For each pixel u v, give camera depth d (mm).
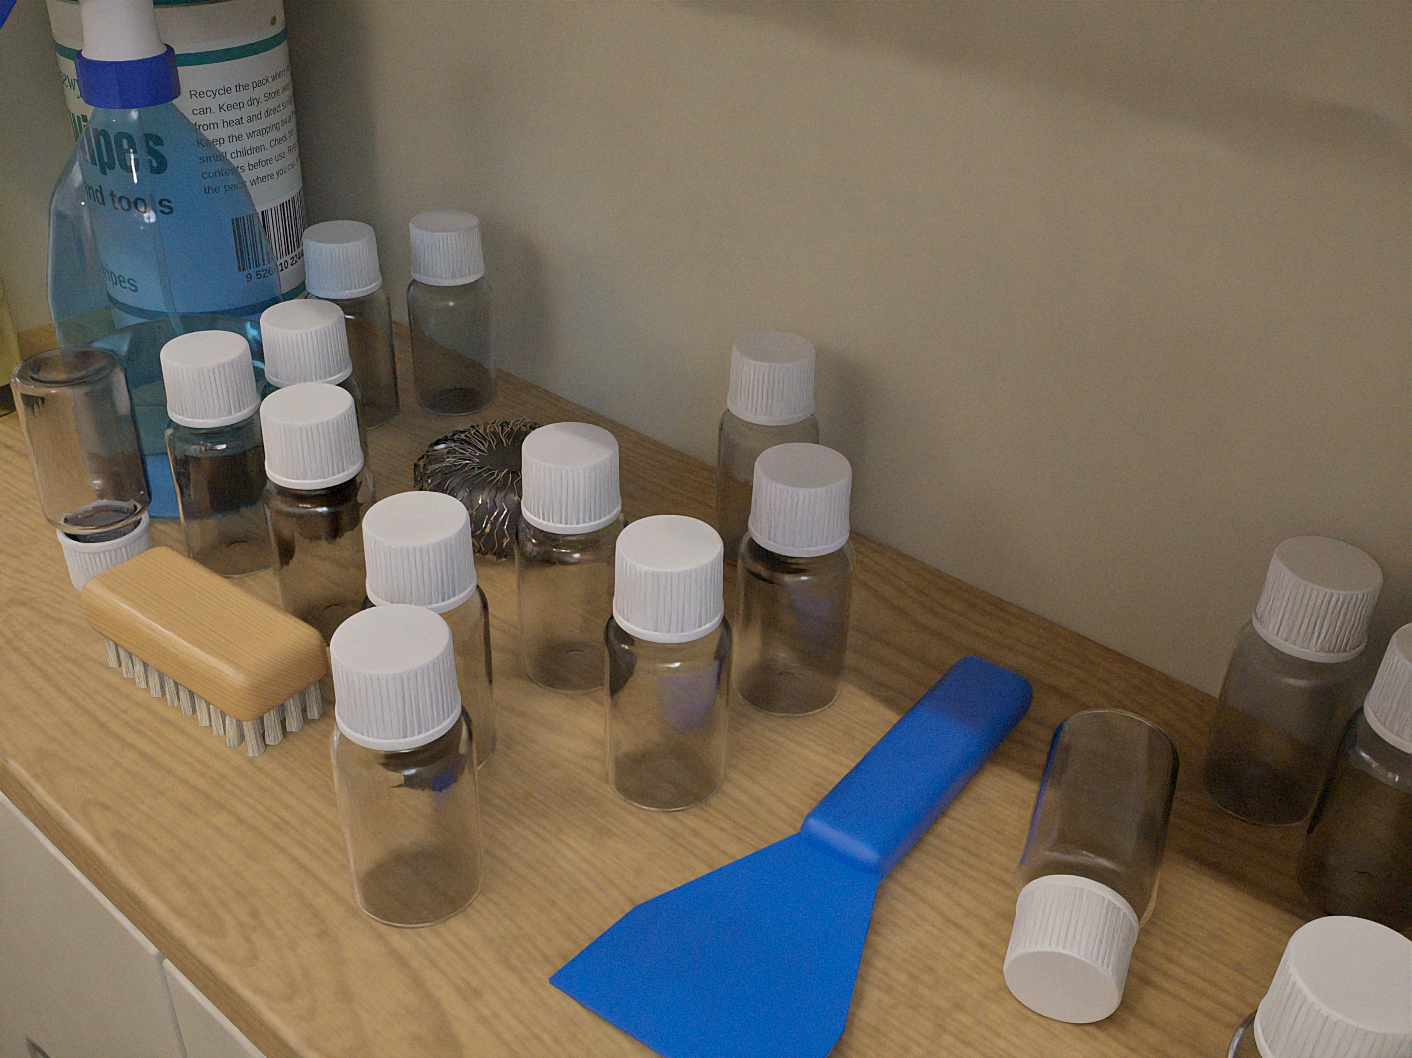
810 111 494
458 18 597
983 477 507
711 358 575
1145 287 436
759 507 425
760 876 387
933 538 534
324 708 454
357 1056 342
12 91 644
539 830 411
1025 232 456
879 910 389
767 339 502
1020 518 503
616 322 605
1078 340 459
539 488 427
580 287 612
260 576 516
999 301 473
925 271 488
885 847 390
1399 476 405
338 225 586
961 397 499
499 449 540
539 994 360
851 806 401
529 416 630
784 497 416
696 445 602
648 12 526
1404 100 365
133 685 460
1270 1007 274
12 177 659
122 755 431
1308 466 423
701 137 532
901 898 393
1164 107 409
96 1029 486
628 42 538
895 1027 355
